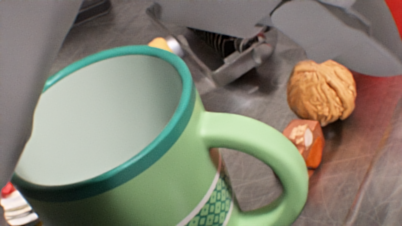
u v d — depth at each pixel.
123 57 0.313
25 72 0.105
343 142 0.377
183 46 0.458
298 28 0.140
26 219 0.362
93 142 0.337
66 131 0.325
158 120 0.334
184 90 0.272
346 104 0.372
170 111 0.325
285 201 0.294
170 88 0.311
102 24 0.573
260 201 0.365
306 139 0.358
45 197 0.257
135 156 0.251
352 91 0.378
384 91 0.397
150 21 0.517
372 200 0.312
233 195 0.315
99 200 0.255
